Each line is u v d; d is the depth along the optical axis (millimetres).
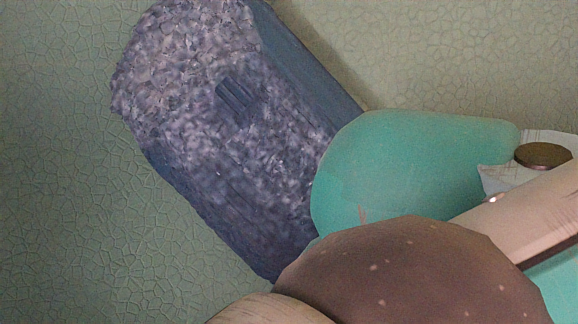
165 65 219
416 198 195
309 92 225
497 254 130
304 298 128
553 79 261
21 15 222
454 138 198
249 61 219
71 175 232
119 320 241
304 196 226
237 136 219
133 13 229
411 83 251
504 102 259
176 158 221
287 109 222
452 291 125
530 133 203
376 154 198
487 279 127
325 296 126
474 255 128
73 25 226
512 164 195
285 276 133
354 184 198
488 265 128
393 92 250
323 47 243
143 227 238
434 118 202
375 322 123
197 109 217
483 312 125
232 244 230
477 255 128
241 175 222
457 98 255
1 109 225
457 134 198
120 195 236
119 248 238
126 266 239
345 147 200
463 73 254
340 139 203
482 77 256
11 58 223
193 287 245
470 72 254
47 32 224
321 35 242
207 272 245
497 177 192
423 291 124
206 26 220
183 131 218
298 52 227
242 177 222
